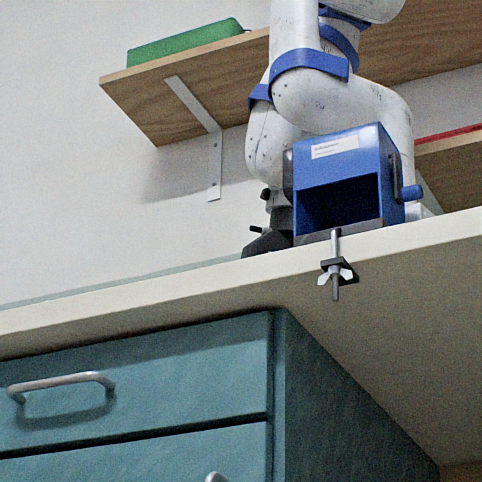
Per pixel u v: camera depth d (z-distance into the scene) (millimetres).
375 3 1461
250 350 1149
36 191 2207
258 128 1487
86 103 2261
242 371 1142
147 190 2085
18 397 1231
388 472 1368
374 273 1116
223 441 1113
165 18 2279
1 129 2336
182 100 1997
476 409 1399
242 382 1136
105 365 1217
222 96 1992
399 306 1173
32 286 2097
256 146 1481
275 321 1174
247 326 1164
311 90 1319
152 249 2016
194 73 1940
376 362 1286
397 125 1351
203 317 1200
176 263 1979
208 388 1149
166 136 2094
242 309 1184
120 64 2272
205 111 2022
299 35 1343
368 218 1203
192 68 1929
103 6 2379
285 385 1136
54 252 2113
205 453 1116
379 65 1912
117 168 2142
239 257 1927
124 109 2027
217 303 1173
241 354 1151
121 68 2265
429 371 1305
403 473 1420
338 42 1522
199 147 2079
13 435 1226
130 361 1206
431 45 1865
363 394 1341
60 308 1228
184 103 2004
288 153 1201
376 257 1091
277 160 1469
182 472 1116
